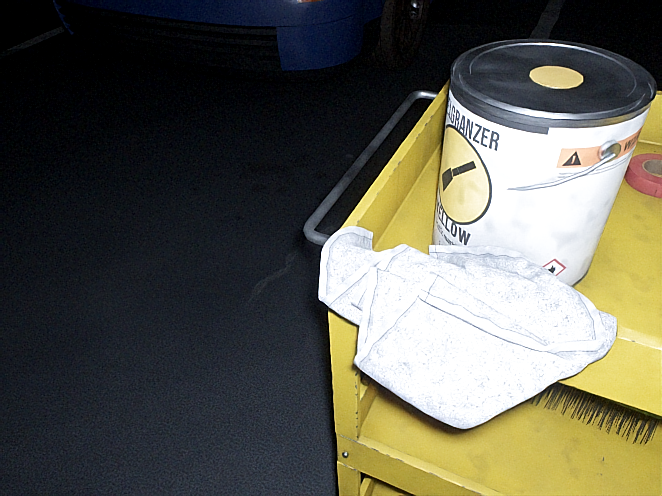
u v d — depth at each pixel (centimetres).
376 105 258.4
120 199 206.4
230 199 204.0
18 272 176.9
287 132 241.5
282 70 227.0
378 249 59.2
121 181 215.9
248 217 195.2
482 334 40.5
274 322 156.9
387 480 71.0
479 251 50.8
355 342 55.4
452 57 299.1
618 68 46.8
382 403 80.3
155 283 170.9
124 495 120.0
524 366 38.9
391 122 72.7
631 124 41.9
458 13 353.7
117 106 267.0
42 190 212.9
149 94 276.2
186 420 133.6
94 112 262.8
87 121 255.9
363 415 76.8
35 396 140.4
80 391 141.1
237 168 220.3
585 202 45.7
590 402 74.3
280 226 190.6
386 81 278.4
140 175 218.7
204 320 158.4
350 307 46.5
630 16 338.7
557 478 70.9
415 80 278.2
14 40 343.2
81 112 263.3
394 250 46.4
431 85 273.0
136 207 202.1
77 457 127.2
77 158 230.5
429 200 65.7
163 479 122.4
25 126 254.2
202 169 220.6
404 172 62.6
